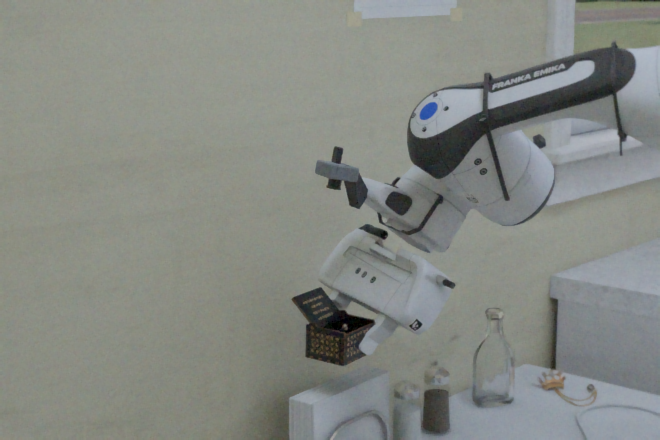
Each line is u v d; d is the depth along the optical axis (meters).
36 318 1.198
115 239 1.260
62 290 1.217
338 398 1.363
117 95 1.238
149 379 1.320
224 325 1.396
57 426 1.234
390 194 1.319
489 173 1.254
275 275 1.450
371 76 1.537
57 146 1.190
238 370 1.423
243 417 1.440
